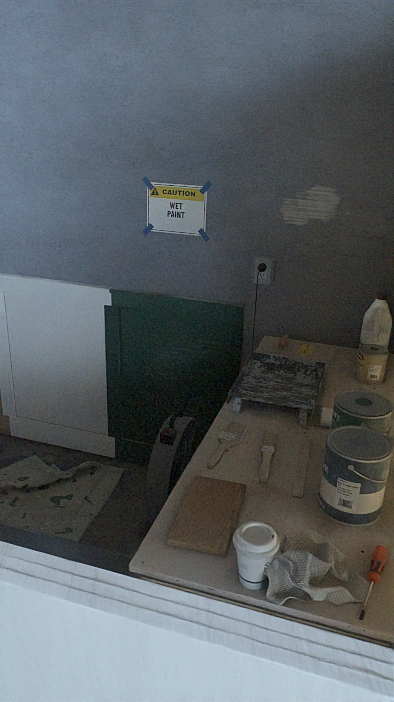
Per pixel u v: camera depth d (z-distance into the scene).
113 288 2.771
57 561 0.464
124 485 2.942
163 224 2.592
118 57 2.389
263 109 2.291
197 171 2.460
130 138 2.497
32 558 0.466
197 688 0.430
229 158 2.400
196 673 0.420
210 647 0.399
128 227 2.651
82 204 2.679
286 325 2.590
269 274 2.467
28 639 0.473
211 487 1.509
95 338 2.918
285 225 2.430
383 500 1.515
